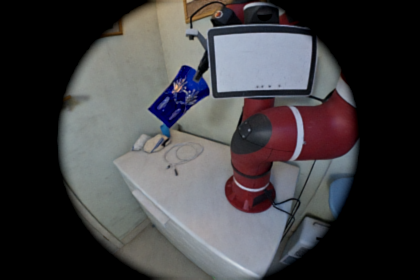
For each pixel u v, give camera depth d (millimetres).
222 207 495
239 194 489
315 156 266
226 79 317
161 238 1130
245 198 477
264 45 268
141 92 925
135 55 816
